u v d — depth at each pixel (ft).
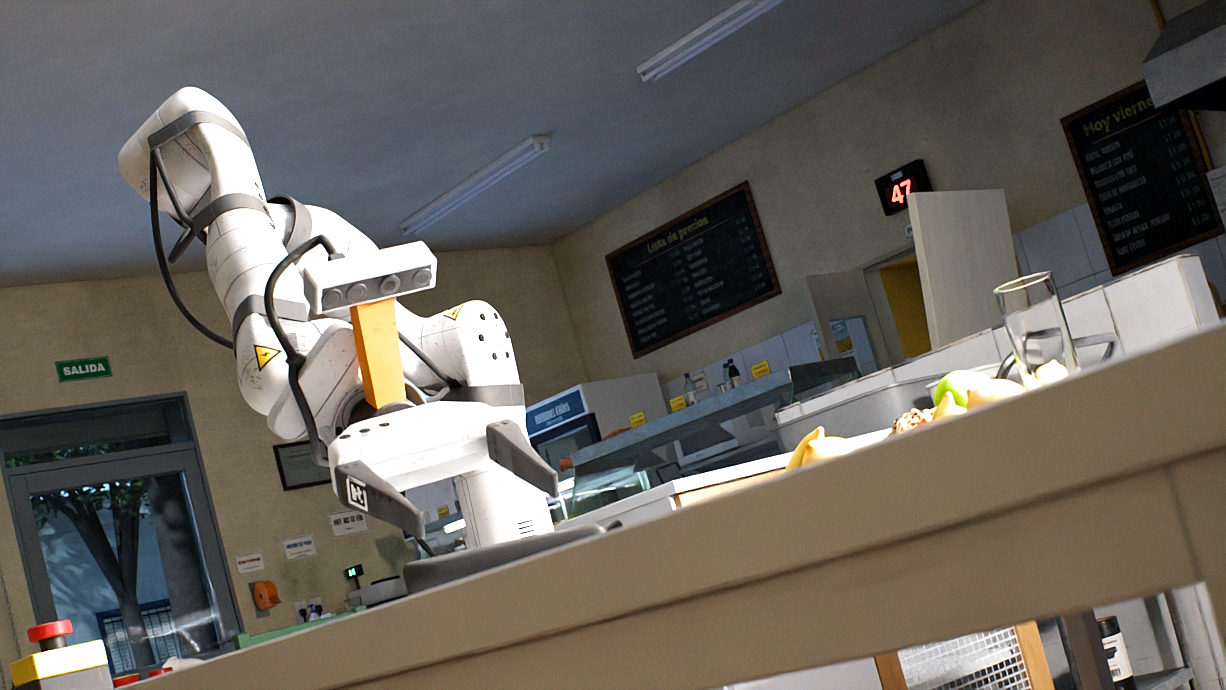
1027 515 1.531
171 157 4.655
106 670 4.385
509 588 2.125
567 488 23.466
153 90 19.094
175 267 27.009
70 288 25.996
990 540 1.568
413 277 3.558
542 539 2.987
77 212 22.692
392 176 25.442
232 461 26.998
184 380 26.870
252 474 27.169
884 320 27.267
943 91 25.417
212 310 27.624
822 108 27.356
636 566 1.927
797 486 1.715
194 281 27.562
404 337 5.399
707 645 1.894
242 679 2.749
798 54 24.899
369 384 3.607
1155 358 1.371
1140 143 22.790
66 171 20.916
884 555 1.674
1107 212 23.345
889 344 27.157
